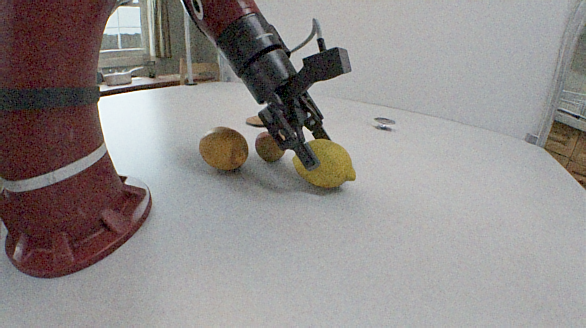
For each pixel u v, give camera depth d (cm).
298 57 123.7
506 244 24.6
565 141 74.3
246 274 20.3
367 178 38.9
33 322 11.4
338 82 116.5
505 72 74.1
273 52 28.6
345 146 52.5
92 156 20.5
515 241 25.0
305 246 24.1
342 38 106.8
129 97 97.3
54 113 15.1
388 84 103.1
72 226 18.8
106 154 23.4
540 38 60.7
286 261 22.1
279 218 28.0
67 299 14.7
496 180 41.5
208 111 75.5
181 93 107.9
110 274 18.2
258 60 28.2
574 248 22.2
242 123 64.3
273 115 27.1
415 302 18.2
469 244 24.9
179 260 21.0
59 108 15.4
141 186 30.2
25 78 11.8
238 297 18.2
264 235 25.2
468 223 28.6
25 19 10.3
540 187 39.7
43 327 11.4
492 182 40.5
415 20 86.4
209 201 30.1
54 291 14.8
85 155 19.5
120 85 147.1
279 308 17.6
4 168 13.2
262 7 123.8
